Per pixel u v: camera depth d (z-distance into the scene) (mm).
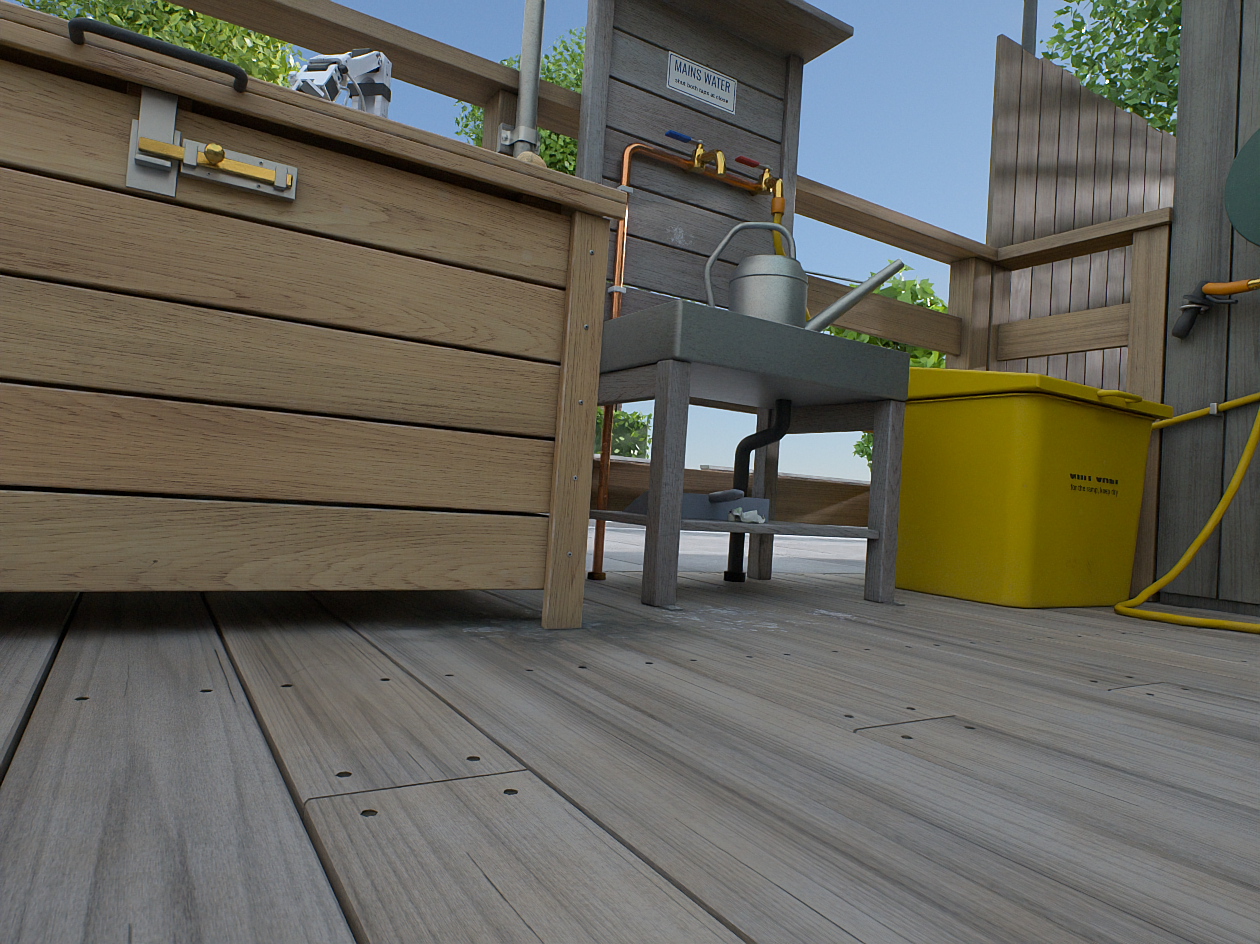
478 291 1000
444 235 977
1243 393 1937
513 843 409
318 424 900
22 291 758
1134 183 3194
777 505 2099
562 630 1045
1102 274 3069
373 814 431
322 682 699
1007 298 2577
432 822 427
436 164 941
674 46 1812
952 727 697
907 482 1926
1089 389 1732
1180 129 2106
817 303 2173
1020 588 1693
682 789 501
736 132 1909
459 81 1628
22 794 427
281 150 878
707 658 925
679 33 1819
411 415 956
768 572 1950
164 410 820
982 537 1751
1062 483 1735
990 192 2710
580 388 1060
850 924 352
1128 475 1879
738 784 517
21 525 758
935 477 1859
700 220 1853
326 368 904
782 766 561
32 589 763
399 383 948
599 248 1075
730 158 1900
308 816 433
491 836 415
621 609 1275
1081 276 2991
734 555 1846
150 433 814
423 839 406
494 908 345
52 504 771
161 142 800
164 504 821
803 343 1485
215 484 845
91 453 787
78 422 782
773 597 1589
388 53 1539
